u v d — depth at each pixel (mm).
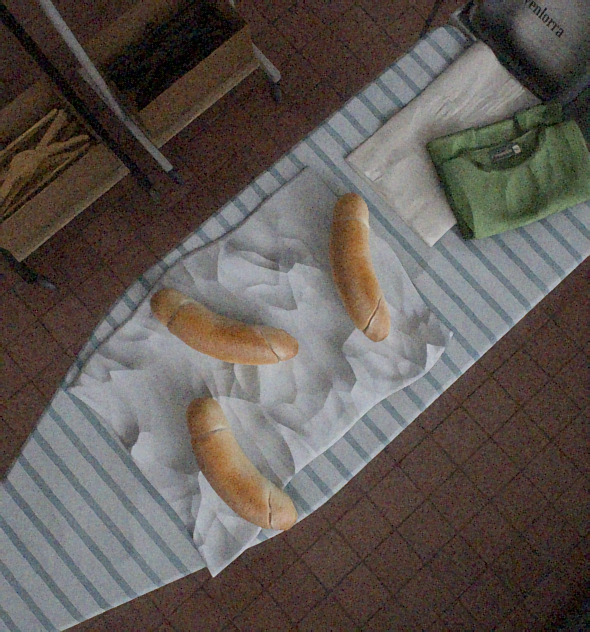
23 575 427
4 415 1318
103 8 1461
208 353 419
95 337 452
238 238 464
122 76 1227
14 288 1358
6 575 427
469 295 464
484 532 1310
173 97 1188
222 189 1404
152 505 436
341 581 1288
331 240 435
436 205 472
